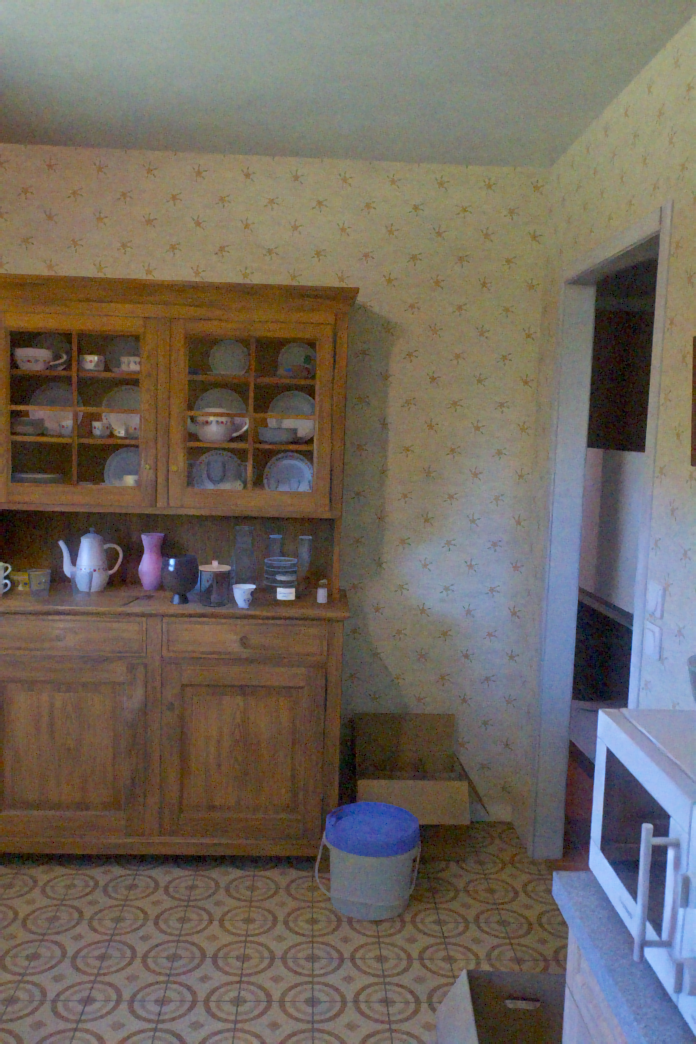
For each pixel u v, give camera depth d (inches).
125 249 132.13
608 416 260.97
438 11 83.97
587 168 114.55
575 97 104.49
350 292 120.83
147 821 123.34
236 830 123.98
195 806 123.66
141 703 121.52
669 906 44.22
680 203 84.93
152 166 131.02
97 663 120.70
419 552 138.72
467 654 140.77
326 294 121.02
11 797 122.51
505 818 143.39
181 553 135.92
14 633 119.82
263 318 121.91
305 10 84.65
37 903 115.46
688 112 83.76
